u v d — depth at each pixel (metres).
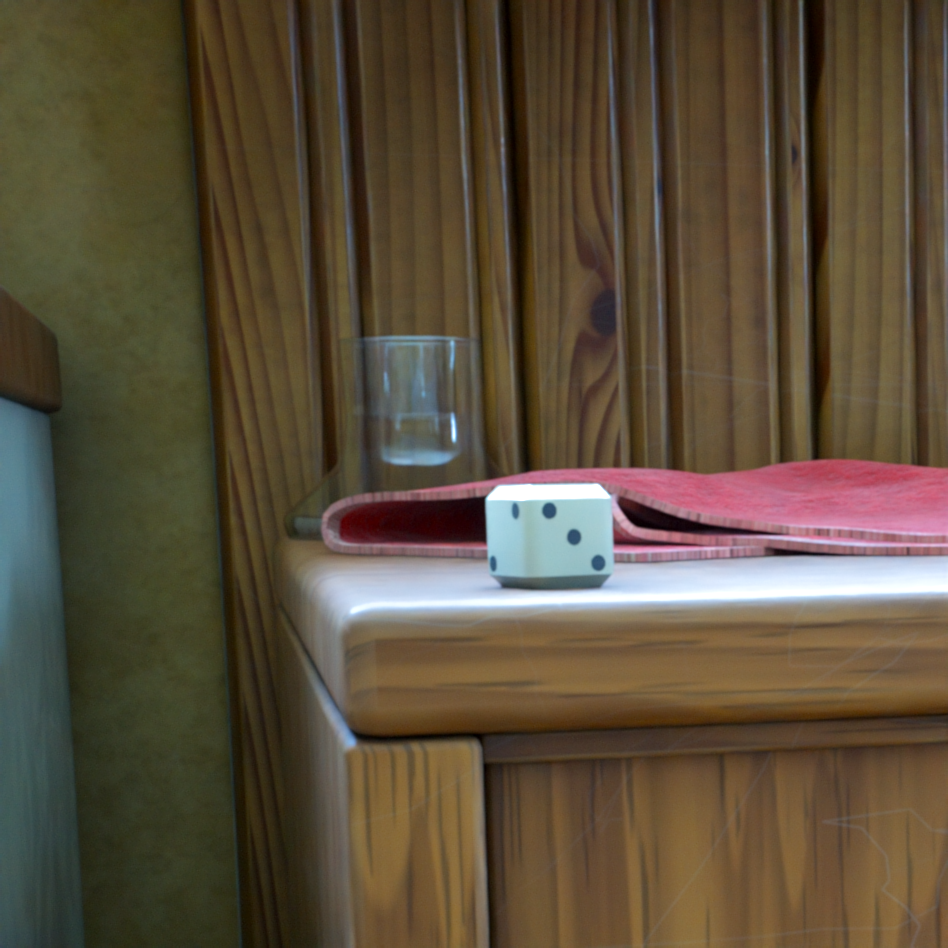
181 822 0.742
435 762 0.343
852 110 0.752
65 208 0.712
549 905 0.361
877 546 0.476
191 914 0.746
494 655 0.341
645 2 0.732
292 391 0.721
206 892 0.746
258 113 0.709
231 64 0.706
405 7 0.715
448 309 0.729
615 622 0.345
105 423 0.722
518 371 0.739
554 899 0.361
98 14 0.708
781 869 0.369
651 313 0.744
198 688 0.738
